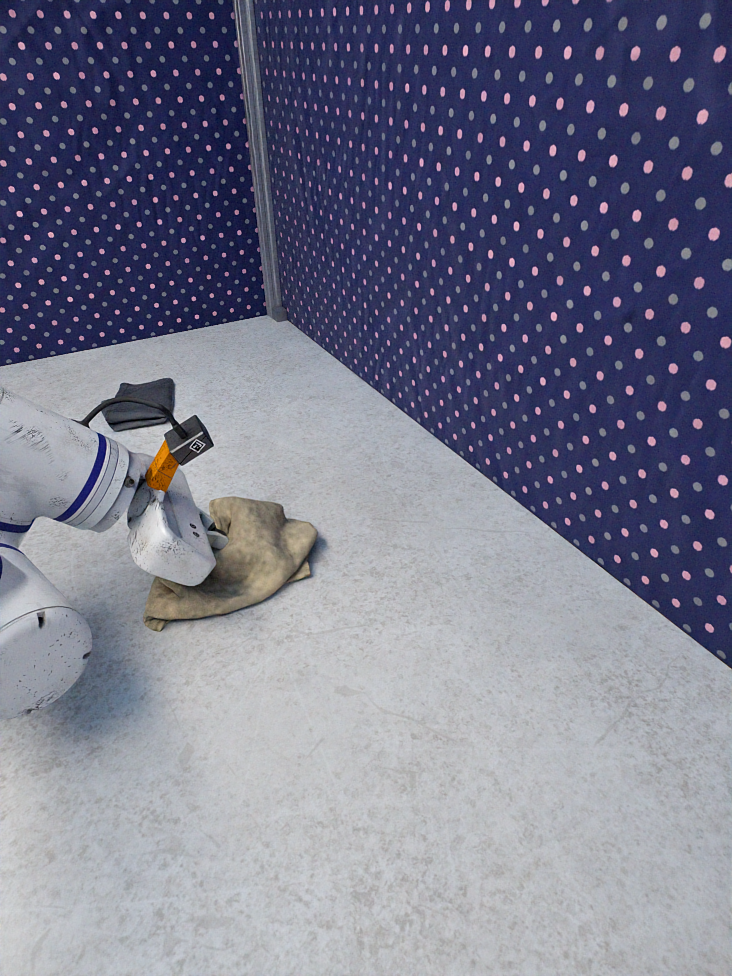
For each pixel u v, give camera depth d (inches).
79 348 53.92
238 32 47.90
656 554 28.21
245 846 21.01
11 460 22.96
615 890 19.86
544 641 27.75
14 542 24.05
